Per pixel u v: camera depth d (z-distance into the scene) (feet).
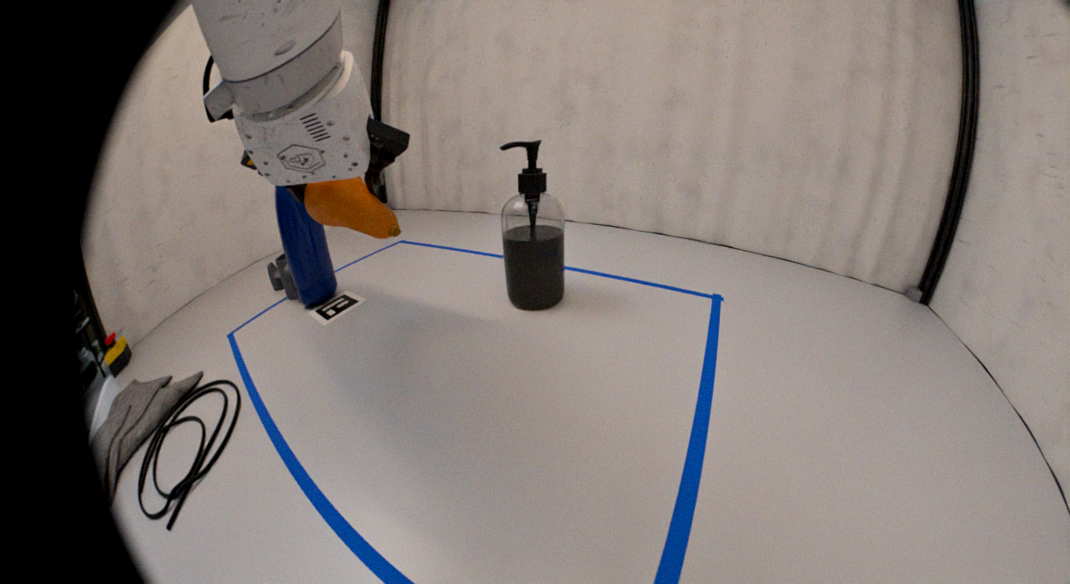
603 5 1.420
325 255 0.959
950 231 1.293
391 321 0.958
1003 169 0.716
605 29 1.521
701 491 0.545
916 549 0.338
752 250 1.999
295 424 0.489
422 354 0.827
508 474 0.544
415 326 0.948
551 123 1.977
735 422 0.710
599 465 0.590
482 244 1.737
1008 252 0.778
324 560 0.266
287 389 0.572
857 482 0.528
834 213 1.686
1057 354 0.402
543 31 1.614
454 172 2.427
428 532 0.399
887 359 0.972
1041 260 0.528
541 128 2.025
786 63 1.324
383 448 0.527
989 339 0.921
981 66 0.594
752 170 1.756
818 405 0.761
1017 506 0.275
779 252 1.949
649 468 0.591
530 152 0.891
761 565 0.399
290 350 0.715
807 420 0.712
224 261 1.124
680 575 0.394
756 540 0.444
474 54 1.814
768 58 1.352
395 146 0.590
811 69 1.290
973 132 0.891
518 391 0.752
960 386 0.804
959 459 0.508
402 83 2.065
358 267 1.380
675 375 0.856
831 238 1.771
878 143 1.339
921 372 0.896
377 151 0.617
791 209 1.787
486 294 1.188
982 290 1.004
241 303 0.910
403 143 0.592
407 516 0.413
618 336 1.004
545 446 0.617
